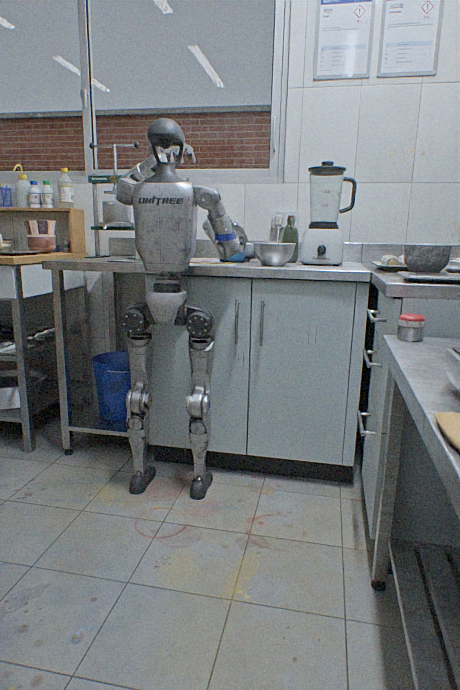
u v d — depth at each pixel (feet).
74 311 8.461
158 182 5.020
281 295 5.713
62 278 6.374
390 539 4.217
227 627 3.929
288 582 4.456
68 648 3.700
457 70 6.504
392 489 4.128
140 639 3.795
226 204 7.519
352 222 7.209
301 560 4.765
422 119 6.719
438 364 3.091
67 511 5.516
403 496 4.390
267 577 4.516
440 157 6.781
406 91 6.680
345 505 5.764
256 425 6.155
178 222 5.064
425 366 3.035
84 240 8.078
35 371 7.905
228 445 6.298
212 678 3.473
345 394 5.831
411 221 7.045
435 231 7.011
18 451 6.994
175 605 4.151
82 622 3.949
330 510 5.648
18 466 6.548
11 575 4.470
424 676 2.900
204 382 5.746
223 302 5.874
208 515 5.496
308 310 5.690
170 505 5.684
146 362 5.738
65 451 6.955
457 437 1.837
